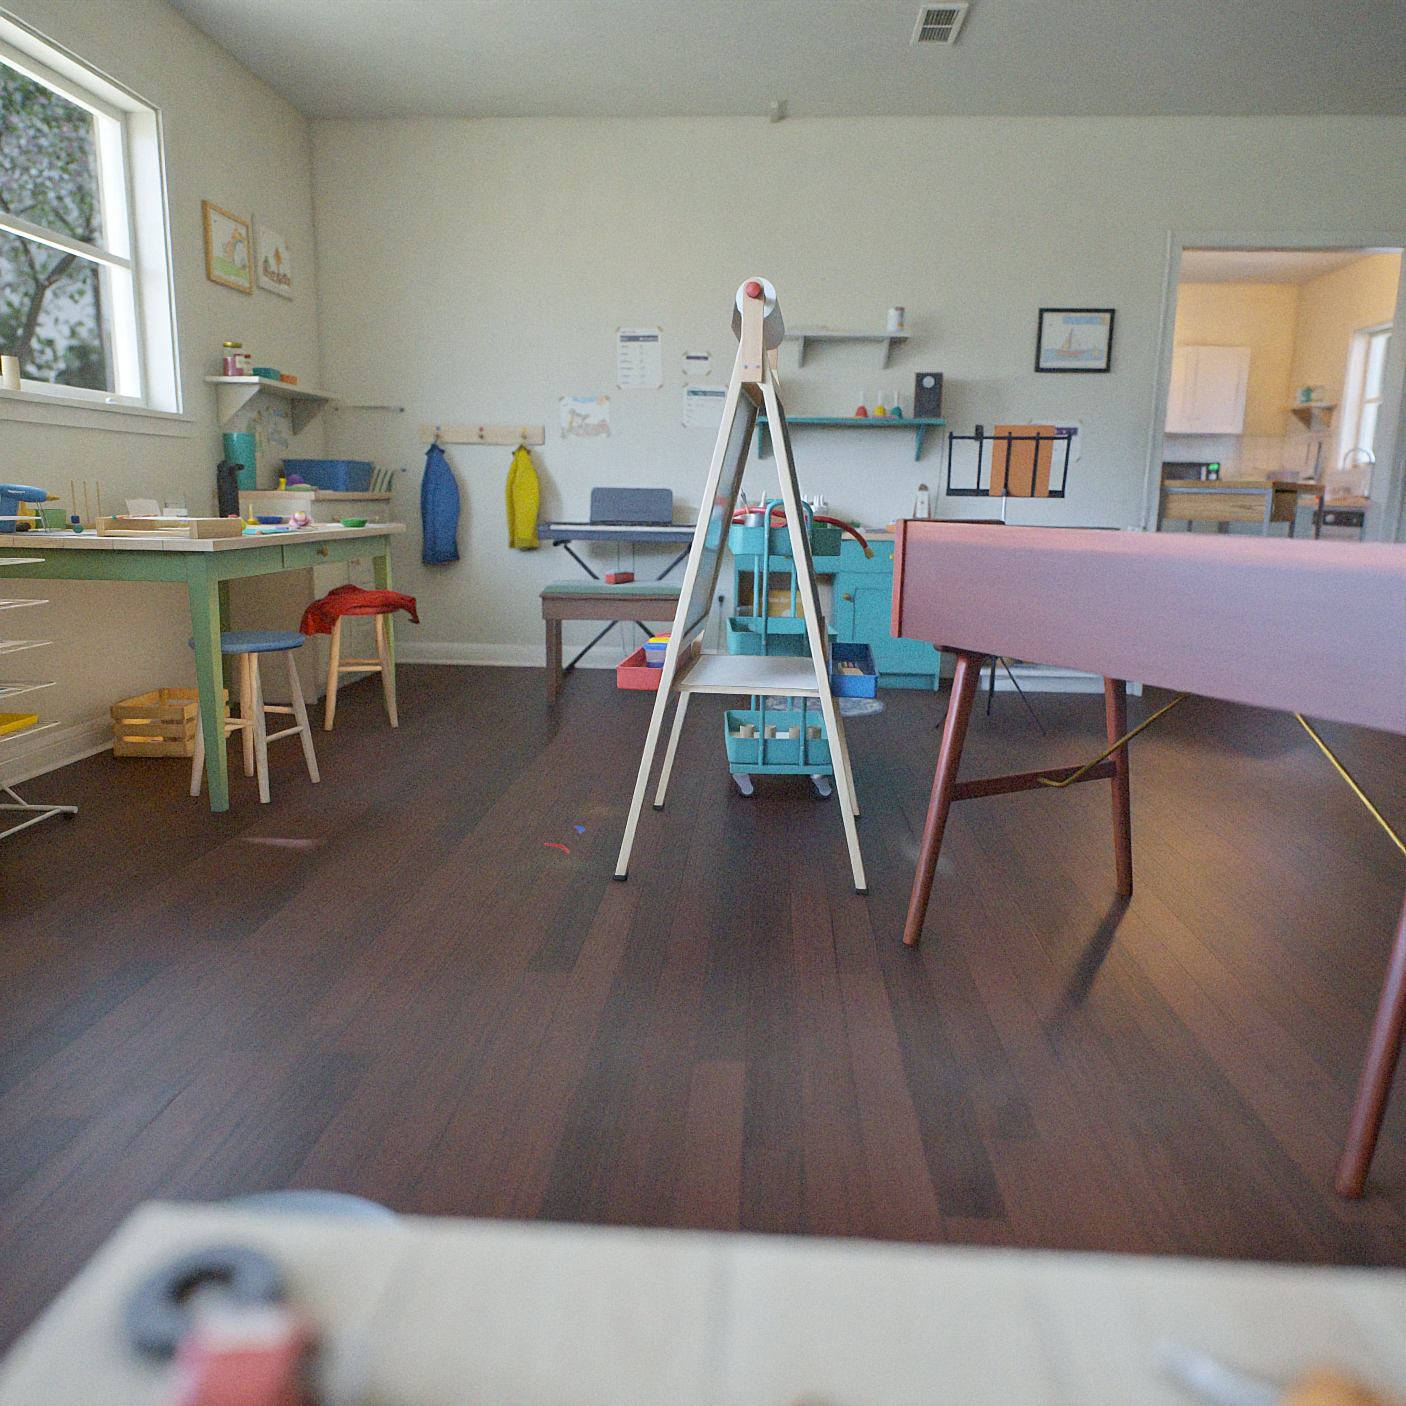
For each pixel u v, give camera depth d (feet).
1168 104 15.641
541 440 17.481
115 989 6.283
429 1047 5.692
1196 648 4.941
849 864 8.640
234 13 13.173
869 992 6.413
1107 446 17.028
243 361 14.089
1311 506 23.443
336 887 7.948
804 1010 6.174
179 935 7.052
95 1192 4.480
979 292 16.719
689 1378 1.342
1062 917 7.619
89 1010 6.027
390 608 13.091
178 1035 5.770
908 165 16.443
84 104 12.019
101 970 6.525
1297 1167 4.792
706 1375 1.347
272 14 13.182
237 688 14.675
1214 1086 5.446
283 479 14.727
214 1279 1.491
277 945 6.925
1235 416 27.972
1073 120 16.192
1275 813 10.274
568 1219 4.365
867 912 7.648
